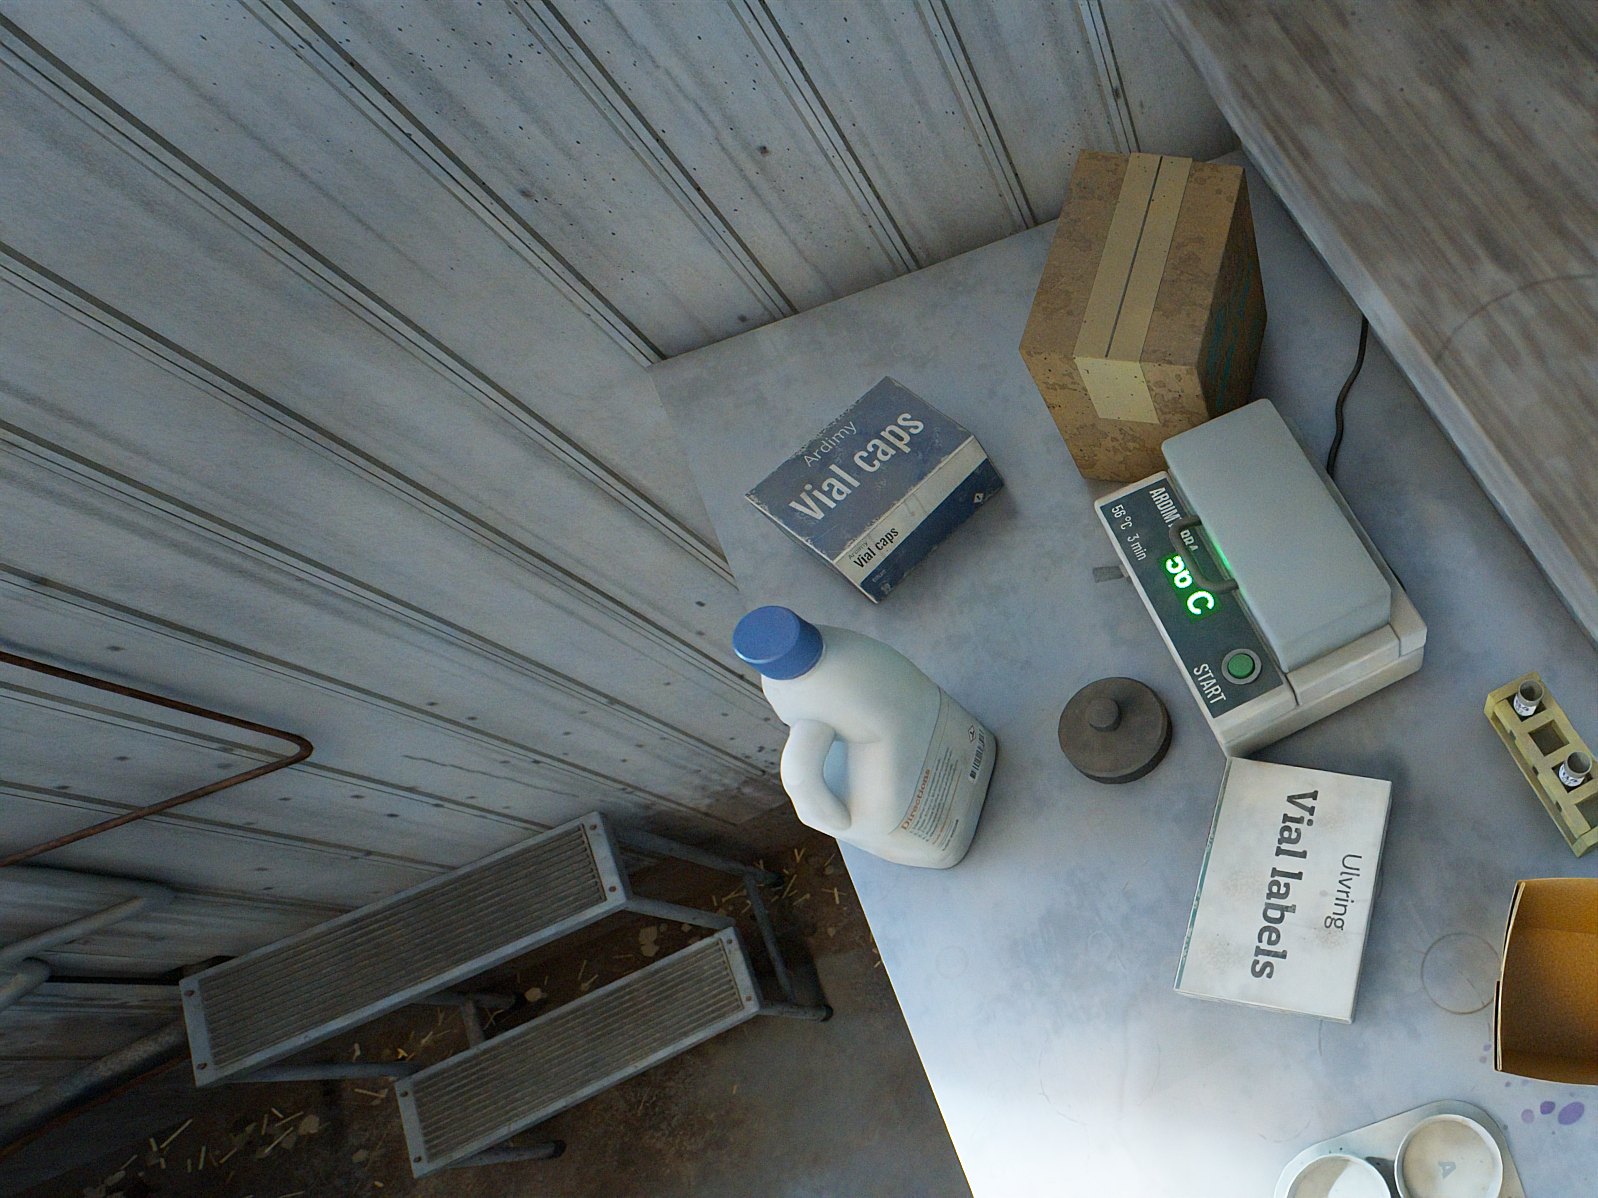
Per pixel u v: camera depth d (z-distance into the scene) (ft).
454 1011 4.853
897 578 2.319
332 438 2.438
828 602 2.320
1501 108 1.058
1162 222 2.124
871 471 2.210
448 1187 4.594
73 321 2.081
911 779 1.824
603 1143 4.655
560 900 3.788
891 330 2.595
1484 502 2.435
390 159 2.063
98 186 1.933
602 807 4.101
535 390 2.544
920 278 2.655
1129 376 2.041
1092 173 2.171
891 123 2.399
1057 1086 1.960
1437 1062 1.985
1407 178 1.022
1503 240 0.995
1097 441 2.282
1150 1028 2.000
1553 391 0.931
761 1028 4.834
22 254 1.968
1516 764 2.202
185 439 2.328
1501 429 0.915
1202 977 1.889
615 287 2.424
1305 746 2.211
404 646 3.013
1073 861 2.115
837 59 2.243
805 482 2.198
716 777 4.303
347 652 2.950
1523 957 2.056
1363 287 0.999
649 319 2.520
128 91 1.850
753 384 2.529
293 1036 3.626
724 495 2.415
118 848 3.214
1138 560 2.084
